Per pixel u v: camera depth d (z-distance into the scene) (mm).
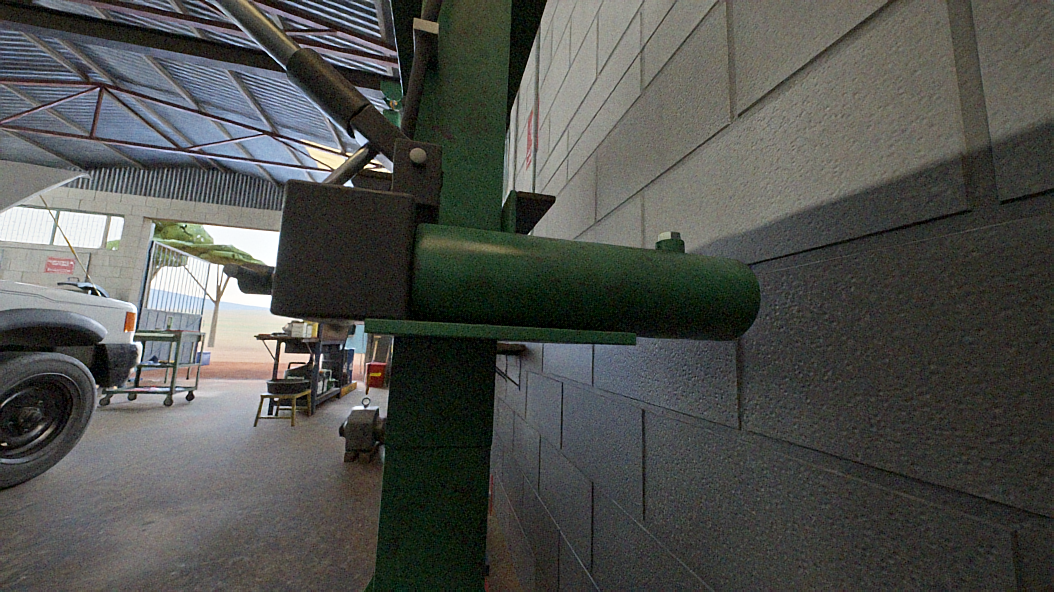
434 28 326
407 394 314
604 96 843
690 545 476
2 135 5356
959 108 253
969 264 241
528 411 1315
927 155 266
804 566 332
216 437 2900
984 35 241
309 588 1214
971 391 236
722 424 437
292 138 4950
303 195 212
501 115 373
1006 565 218
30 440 1958
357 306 211
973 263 239
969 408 237
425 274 228
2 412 1822
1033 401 212
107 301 2349
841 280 318
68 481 1964
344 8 2842
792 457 352
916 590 256
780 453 365
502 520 1629
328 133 4792
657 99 623
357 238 216
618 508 660
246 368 8699
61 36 2493
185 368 8097
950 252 251
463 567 313
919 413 261
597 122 873
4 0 2393
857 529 294
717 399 448
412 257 230
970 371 237
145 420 3340
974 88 247
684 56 557
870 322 294
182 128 5547
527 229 425
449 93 362
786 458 356
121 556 1340
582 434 835
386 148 257
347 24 2988
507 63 381
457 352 328
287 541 1484
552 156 1234
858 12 318
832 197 329
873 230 296
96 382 2502
